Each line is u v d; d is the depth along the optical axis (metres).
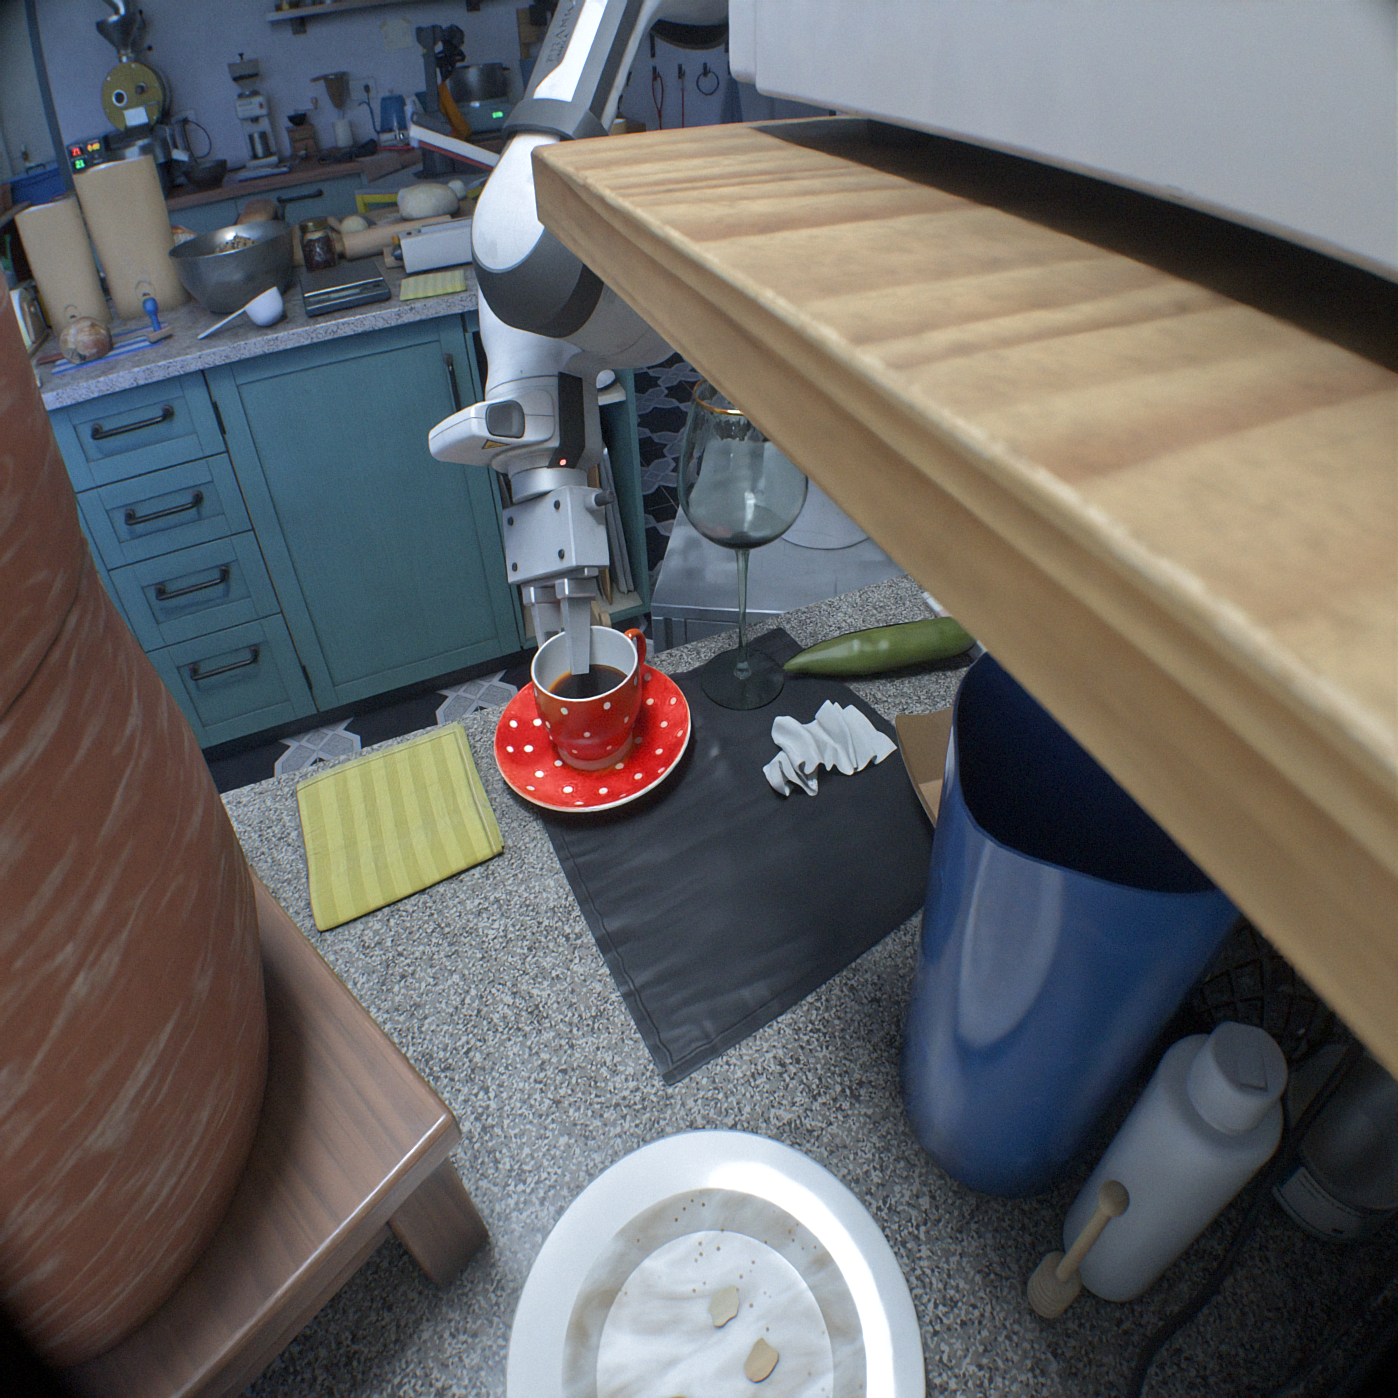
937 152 0.249
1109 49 0.141
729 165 0.234
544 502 0.599
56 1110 0.185
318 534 1.719
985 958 0.295
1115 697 0.084
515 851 0.567
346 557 1.772
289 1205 0.287
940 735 0.599
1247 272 0.151
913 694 0.677
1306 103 0.110
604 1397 0.332
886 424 0.113
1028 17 0.156
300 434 1.603
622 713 0.580
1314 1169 0.352
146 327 1.553
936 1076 0.366
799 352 0.132
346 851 0.562
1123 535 0.080
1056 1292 0.338
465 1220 0.362
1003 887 0.270
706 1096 0.440
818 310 0.131
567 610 0.599
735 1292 0.363
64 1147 0.188
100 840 0.205
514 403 0.562
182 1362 0.243
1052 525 0.088
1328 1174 0.380
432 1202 0.336
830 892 0.535
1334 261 0.162
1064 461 0.091
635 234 0.195
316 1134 0.308
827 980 0.488
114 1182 0.206
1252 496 0.084
